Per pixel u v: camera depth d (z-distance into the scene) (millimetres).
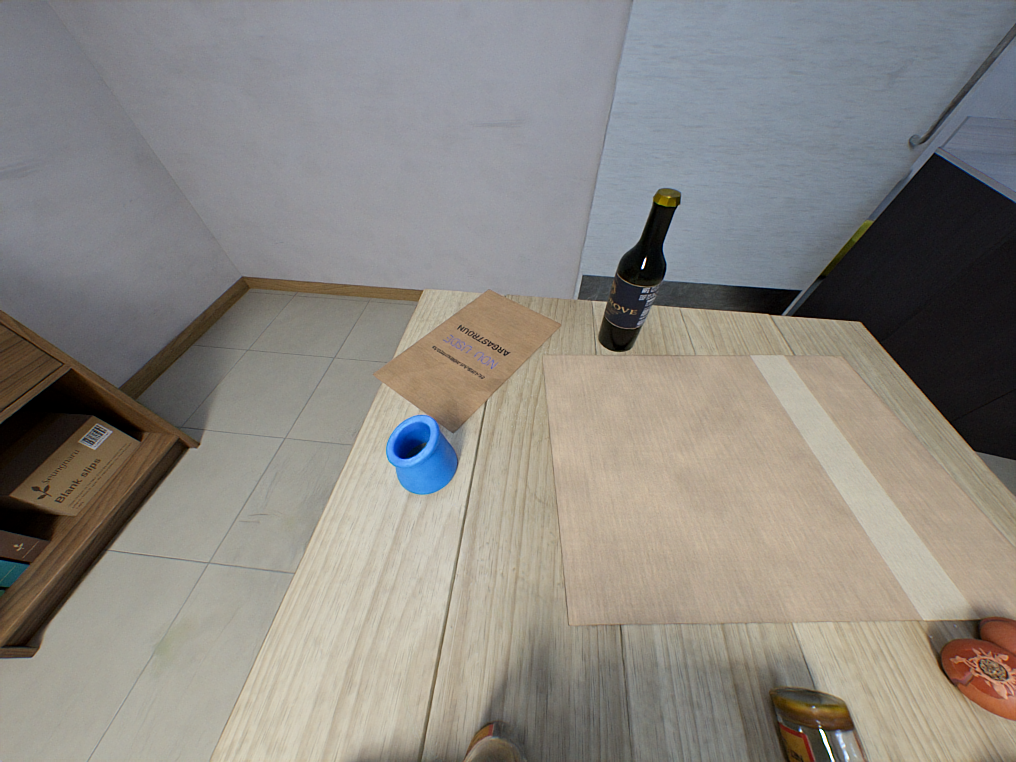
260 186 1488
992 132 1002
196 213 1616
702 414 389
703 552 294
